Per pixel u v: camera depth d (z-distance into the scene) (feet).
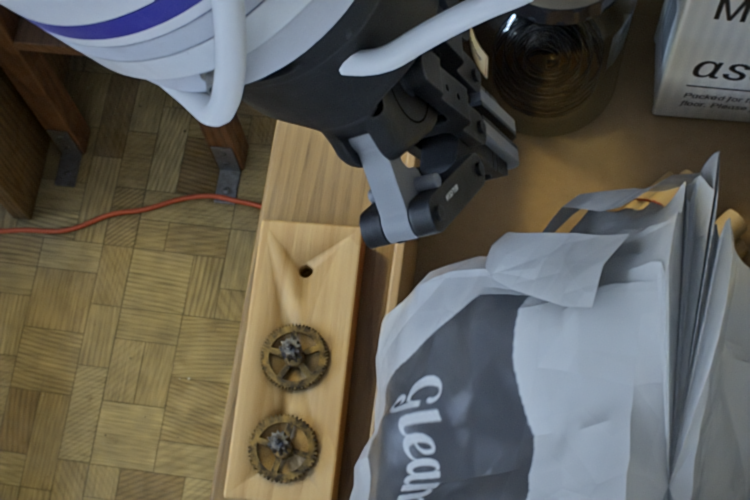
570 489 1.182
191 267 5.181
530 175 2.279
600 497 1.132
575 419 1.204
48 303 5.163
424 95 1.355
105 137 5.393
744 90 2.166
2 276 5.212
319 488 2.436
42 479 4.926
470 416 1.350
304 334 2.531
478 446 1.342
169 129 5.389
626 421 1.127
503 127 1.610
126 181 5.321
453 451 1.382
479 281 1.369
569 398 1.219
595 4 1.915
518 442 1.291
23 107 5.056
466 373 1.352
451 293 1.424
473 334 1.340
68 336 5.112
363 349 2.623
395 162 1.328
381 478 1.500
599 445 1.162
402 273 1.954
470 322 1.351
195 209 5.263
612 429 1.145
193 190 5.292
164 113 5.415
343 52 1.160
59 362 5.078
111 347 5.088
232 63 0.985
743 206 2.239
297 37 1.065
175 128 5.389
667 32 2.136
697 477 1.150
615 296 1.132
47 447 4.967
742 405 1.281
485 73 2.174
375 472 1.542
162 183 5.309
